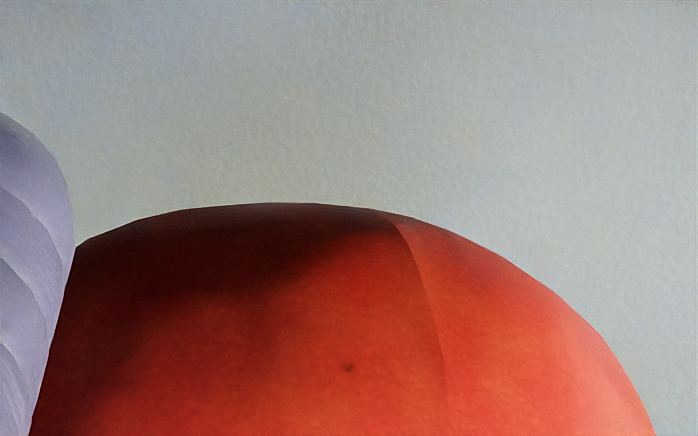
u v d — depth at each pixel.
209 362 0.109
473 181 0.173
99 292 0.113
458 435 0.108
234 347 0.109
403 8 0.164
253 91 0.168
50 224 0.102
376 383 0.108
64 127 0.171
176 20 0.165
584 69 0.167
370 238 0.118
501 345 0.113
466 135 0.171
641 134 0.170
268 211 0.121
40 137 0.171
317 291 0.112
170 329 0.110
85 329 0.111
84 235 0.176
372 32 0.165
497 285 0.118
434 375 0.110
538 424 0.110
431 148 0.171
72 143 0.171
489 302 0.115
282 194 0.174
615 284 0.179
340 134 0.171
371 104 0.169
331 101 0.169
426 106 0.169
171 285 0.113
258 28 0.165
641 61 0.167
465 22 0.165
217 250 0.116
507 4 0.164
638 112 0.169
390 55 0.166
